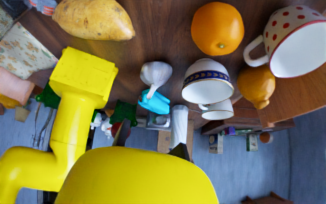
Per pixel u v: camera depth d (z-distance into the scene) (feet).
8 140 3.593
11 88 0.902
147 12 0.371
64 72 0.507
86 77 0.581
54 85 0.531
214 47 0.326
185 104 1.277
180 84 0.886
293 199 1.691
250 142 2.207
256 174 2.438
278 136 2.694
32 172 0.363
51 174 0.437
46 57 0.595
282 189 2.070
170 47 0.546
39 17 0.309
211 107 0.834
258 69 0.448
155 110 1.107
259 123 1.527
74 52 0.557
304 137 1.970
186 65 0.665
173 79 0.831
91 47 0.561
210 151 2.604
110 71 0.681
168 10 0.356
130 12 0.371
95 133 3.326
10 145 3.464
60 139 0.528
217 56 0.550
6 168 0.254
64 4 0.225
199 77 0.481
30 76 0.875
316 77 0.304
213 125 2.101
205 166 2.740
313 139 1.636
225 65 0.602
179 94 1.056
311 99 0.355
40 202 2.555
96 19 0.256
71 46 0.539
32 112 3.977
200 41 0.332
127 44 0.545
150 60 0.658
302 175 1.710
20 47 0.445
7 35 0.315
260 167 2.487
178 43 0.514
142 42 0.529
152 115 1.648
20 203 2.333
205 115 1.026
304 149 1.889
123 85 0.996
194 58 0.598
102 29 0.285
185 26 0.417
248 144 2.227
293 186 1.891
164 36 0.483
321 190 0.940
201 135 3.039
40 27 0.365
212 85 0.696
